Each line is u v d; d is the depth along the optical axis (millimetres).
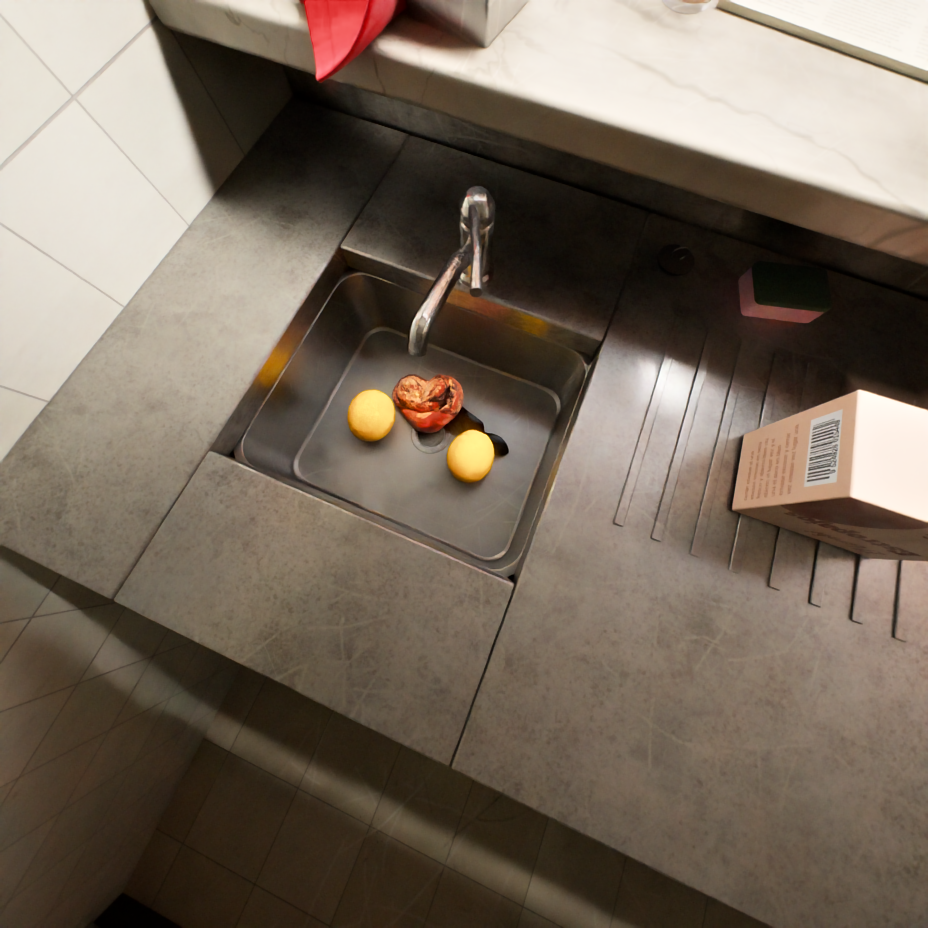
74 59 343
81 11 336
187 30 384
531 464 594
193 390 431
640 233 503
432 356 645
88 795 730
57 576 509
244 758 1079
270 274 477
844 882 313
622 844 319
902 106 319
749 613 371
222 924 977
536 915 989
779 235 479
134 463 406
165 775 971
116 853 896
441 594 373
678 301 473
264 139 543
